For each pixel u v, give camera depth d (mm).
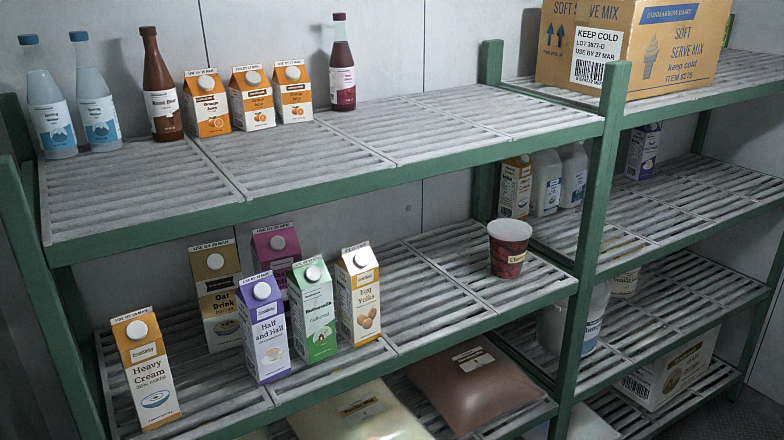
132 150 1089
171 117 1116
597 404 2227
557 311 1765
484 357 1651
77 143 1138
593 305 1726
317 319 1126
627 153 2145
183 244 1339
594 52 1403
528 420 1587
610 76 1222
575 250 1595
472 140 1126
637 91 1389
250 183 921
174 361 1179
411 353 1212
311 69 1343
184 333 1266
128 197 889
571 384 1628
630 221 1761
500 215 1792
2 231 1126
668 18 1342
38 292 757
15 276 1170
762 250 2243
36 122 1009
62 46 1062
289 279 1118
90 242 772
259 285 1039
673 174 2120
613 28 1338
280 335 1090
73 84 1095
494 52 1558
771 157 2131
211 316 1162
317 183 928
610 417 2164
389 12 1394
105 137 1065
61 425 1349
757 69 1744
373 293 1181
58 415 1335
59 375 816
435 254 1582
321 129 1201
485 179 1727
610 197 1931
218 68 1228
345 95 1309
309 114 1256
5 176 686
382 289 1421
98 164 1027
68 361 814
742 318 2384
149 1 1110
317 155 1045
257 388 1106
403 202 1650
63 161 1035
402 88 1498
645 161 2033
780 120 2073
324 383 1112
